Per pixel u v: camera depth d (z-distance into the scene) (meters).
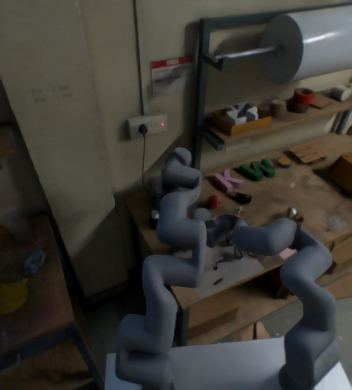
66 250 1.755
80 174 1.378
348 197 1.665
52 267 1.263
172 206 0.909
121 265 1.940
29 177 1.365
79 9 0.986
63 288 1.193
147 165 1.623
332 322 0.831
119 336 0.852
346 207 1.608
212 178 1.781
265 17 1.323
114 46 1.177
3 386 1.515
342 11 1.279
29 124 1.142
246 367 1.152
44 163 1.267
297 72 1.258
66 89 1.121
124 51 1.205
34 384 1.522
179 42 1.280
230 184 1.681
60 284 1.206
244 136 1.448
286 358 0.892
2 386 1.515
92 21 1.092
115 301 2.082
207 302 1.734
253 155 1.958
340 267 2.038
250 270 1.324
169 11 1.185
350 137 2.108
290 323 1.972
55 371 1.525
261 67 1.548
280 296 1.936
